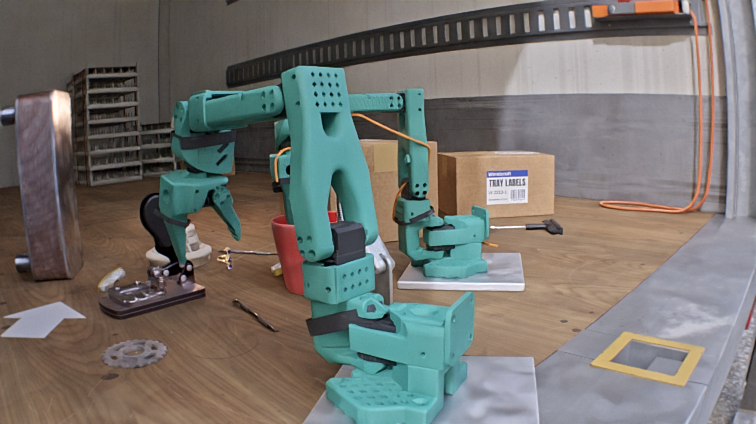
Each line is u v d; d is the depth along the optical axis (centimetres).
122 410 37.1
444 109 172.5
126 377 43.2
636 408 34.6
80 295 67.0
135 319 58.4
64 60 301.2
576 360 44.5
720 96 105.5
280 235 66.1
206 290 70.4
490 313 58.6
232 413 38.1
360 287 40.2
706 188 109.8
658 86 118.5
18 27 272.4
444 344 33.9
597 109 132.9
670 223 102.4
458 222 72.0
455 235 71.7
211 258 88.7
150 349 48.9
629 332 48.9
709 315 50.3
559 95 140.9
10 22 267.3
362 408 34.3
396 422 34.3
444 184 125.2
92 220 133.8
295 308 62.9
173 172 51.7
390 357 36.6
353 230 39.5
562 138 142.5
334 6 205.1
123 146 253.6
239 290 70.4
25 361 44.0
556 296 62.7
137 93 255.5
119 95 276.1
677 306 54.6
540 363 44.9
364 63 197.2
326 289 38.3
